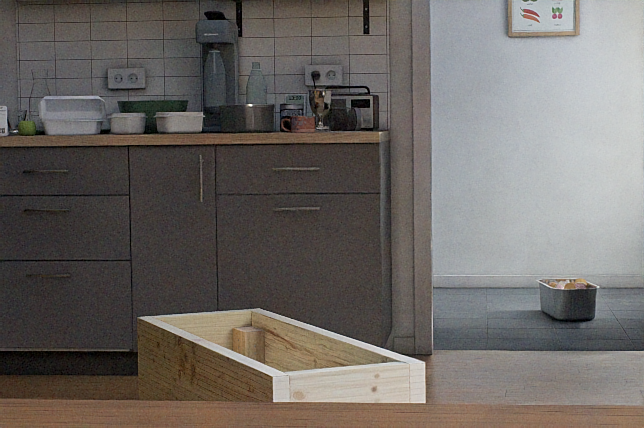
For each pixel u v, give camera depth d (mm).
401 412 281
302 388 3449
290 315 5169
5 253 5267
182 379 4065
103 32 5753
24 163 5235
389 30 5638
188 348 4003
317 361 4103
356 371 3505
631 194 7747
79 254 5237
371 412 281
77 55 5771
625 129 7726
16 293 5273
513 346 5872
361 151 5099
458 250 7869
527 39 7749
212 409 286
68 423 275
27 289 5268
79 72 5775
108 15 5746
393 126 5662
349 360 3899
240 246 5171
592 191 7769
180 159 5172
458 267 7876
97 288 5239
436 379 5163
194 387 3968
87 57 5767
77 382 5195
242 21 5690
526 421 271
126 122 5224
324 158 5115
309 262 5148
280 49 5681
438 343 5974
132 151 5189
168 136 5149
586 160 7760
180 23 5717
